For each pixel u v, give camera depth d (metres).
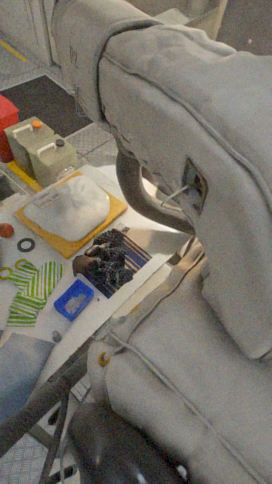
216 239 0.527
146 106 0.644
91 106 0.993
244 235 0.455
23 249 1.244
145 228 1.388
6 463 1.524
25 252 1.246
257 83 0.537
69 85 1.107
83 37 0.909
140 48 0.740
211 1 2.542
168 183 0.680
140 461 0.465
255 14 2.405
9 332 1.067
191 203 0.590
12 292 1.146
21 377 0.956
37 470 1.520
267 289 0.441
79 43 0.925
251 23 2.449
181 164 0.570
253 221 0.431
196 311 0.628
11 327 1.074
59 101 3.154
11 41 3.609
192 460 0.495
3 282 1.165
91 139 2.903
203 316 0.620
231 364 0.564
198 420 0.518
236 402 0.535
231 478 0.477
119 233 1.324
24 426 0.672
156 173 0.750
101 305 1.155
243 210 0.440
